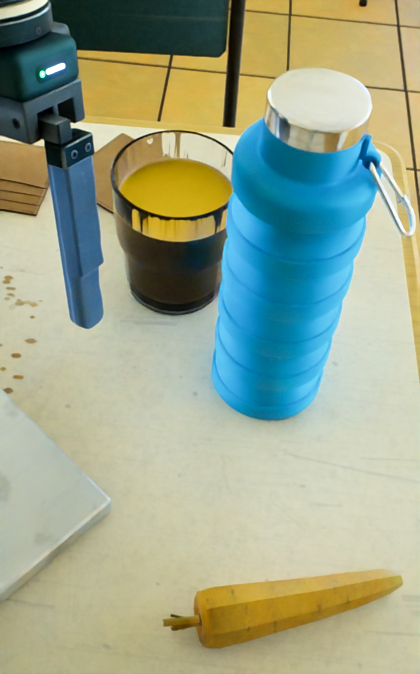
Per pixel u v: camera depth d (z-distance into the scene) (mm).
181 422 507
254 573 448
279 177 368
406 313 575
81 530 449
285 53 2097
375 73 2066
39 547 434
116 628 425
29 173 635
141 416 507
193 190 522
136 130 684
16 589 431
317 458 496
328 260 393
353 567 454
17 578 424
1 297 561
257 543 460
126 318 556
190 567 448
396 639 431
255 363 469
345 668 420
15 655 414
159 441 497
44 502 451
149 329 551
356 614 438
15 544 435
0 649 415
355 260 604
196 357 539
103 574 443
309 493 481
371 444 505
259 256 396
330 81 363
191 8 976
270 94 354
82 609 430
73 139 361
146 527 461
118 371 528
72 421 502
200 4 973
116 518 464
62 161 358
